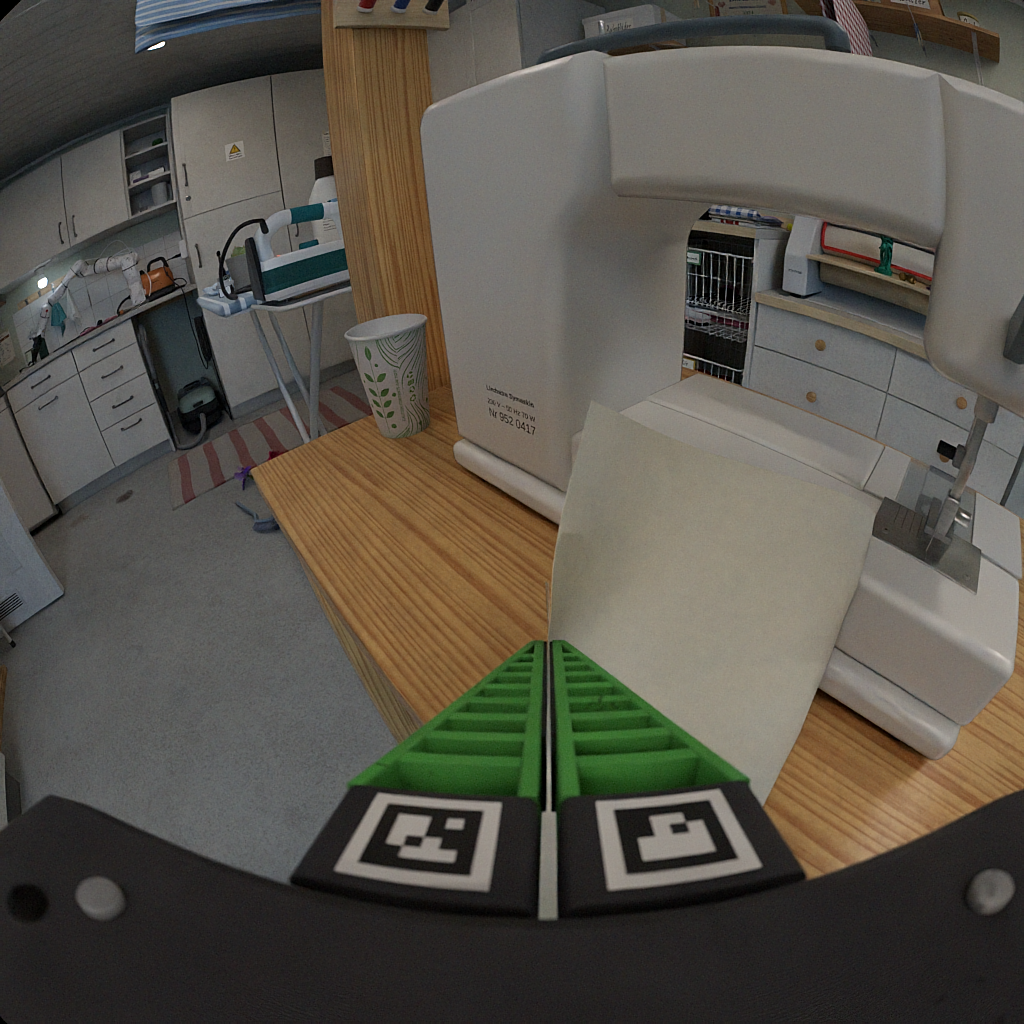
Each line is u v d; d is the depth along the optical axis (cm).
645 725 9.1
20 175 100.5
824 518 16.4
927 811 13.8
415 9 29.1
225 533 162.7
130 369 192.0
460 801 5.9
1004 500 93.8
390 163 40.6
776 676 15.7
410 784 7.2
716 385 33.2
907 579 16.4
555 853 15.8
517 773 7.1
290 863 71.2
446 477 39.8
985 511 19.2
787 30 8.7
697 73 12.1
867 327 99.3
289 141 188.7
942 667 14.4
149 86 116.8
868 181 10.2
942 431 94.7
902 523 19.1
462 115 20.4
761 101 11.2
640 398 31.9
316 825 78.9
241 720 99.0
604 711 10.2
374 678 61.1
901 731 16.1
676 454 17.7
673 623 17.9
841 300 119.0
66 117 87.7
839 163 10.7
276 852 72.8
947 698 14.4
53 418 166.0
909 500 21.1
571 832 5.2
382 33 30.2
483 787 7.2
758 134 12.2
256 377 249.5
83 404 177.9
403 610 28.2
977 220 7.7
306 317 254.0
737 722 15.6
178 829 72.6
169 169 170.4
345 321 272.4
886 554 17.8
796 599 16.2
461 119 20.7
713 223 117.9
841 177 10.9
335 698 105.4
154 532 167.7
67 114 85.7
